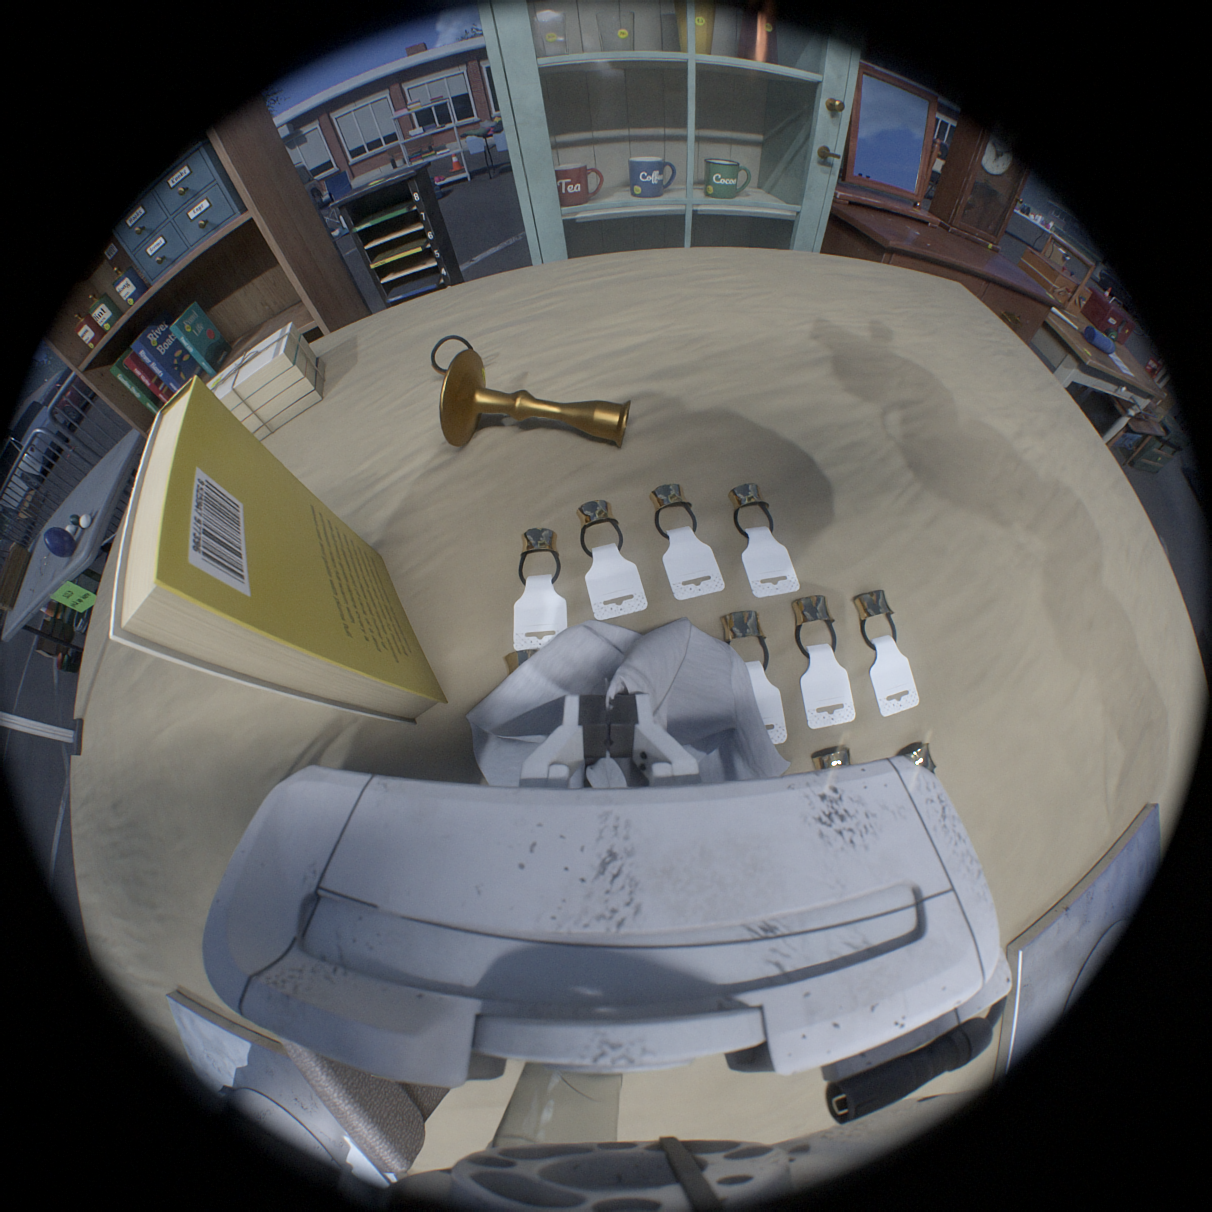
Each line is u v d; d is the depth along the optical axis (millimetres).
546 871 76
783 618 271
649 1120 140
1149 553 240
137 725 284
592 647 239
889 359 374
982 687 233
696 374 370
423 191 475
